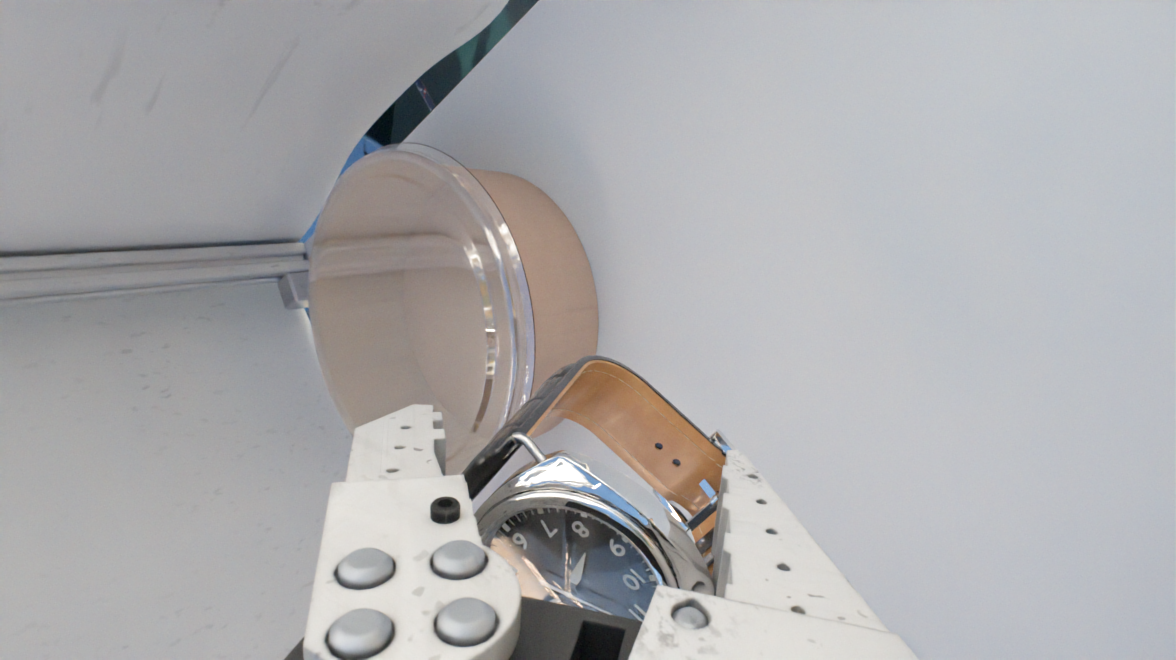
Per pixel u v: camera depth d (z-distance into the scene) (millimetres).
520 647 78
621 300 309
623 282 307
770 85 253
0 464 343
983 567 230
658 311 298
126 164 345
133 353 403
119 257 390
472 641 68
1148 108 188
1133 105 190
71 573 347
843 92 237
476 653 66
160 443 392
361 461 121
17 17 251
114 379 391
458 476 97
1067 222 203
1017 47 204
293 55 323
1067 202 202
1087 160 198
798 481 268
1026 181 208
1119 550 206
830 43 237
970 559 232
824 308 252
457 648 67
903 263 233
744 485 126
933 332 230
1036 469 217
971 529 231
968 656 237
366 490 92
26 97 286
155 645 366
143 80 304
